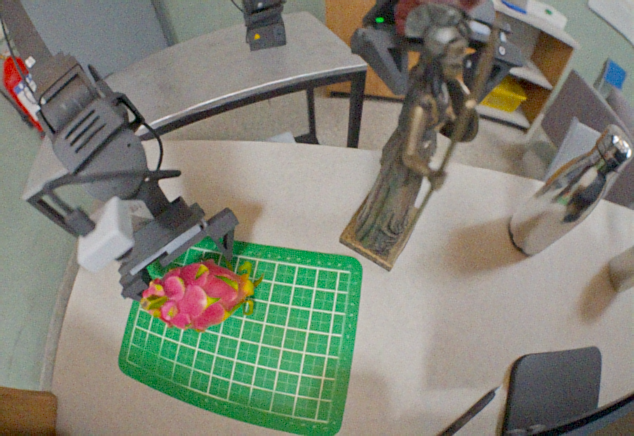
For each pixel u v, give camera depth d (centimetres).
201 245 34.5
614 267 24.8
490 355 25.0
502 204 34.7
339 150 41.1
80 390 24.3
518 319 26.4
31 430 15.0
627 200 55.2
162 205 23.6
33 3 44.7
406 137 16.6
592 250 28.9
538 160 131.5
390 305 29.5
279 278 31.8
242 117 158.5
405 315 28.8
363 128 146.9
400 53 15.8
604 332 21.8
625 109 65.7
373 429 22.7
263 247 33.9
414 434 21.8
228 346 28.1
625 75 77.4
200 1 137.9
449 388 23.9
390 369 26.0
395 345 27.2
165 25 145.0
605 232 29.9
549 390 19.7
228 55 60.3
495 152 135.1
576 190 18.8
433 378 24.8
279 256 33.1
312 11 142.5
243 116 158.9
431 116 15.5
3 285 63.1
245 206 37.2
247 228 35.6
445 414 22.4
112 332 29.0
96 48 97.1
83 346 27.7
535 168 128.4
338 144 141.7
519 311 26.9
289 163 40.4
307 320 29.2
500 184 36.5
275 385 25.8
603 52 80.9
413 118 15.5
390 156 20.4
